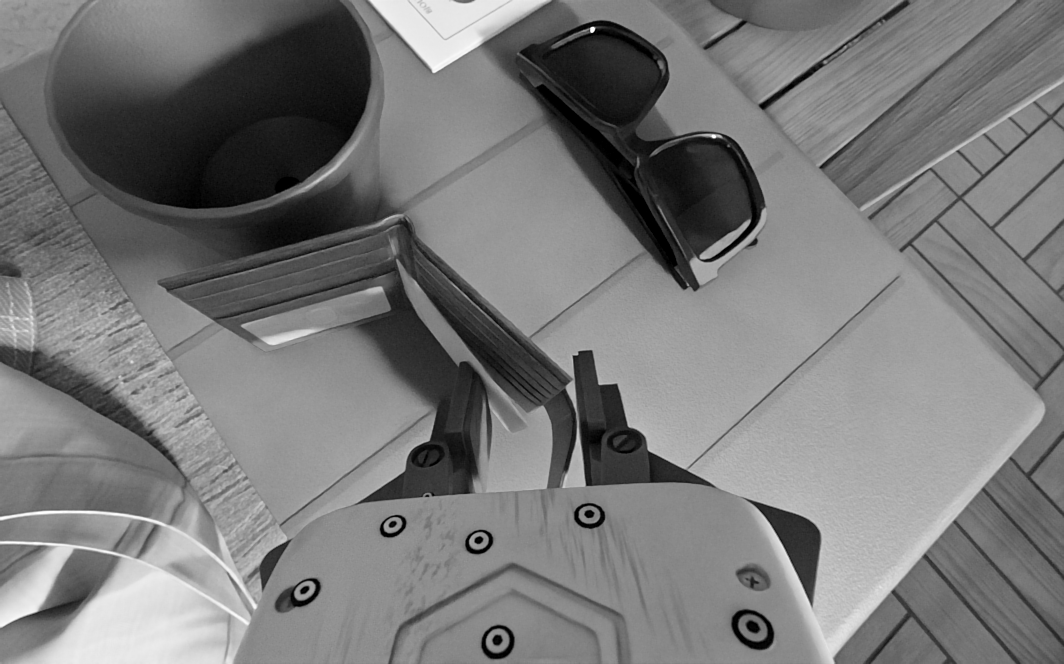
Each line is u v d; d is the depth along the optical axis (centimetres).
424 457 14.6
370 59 17.8
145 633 18.8
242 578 20.3
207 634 19.4
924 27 46.0
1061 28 21.9
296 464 21.6
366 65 18.8
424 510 10.9
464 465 14.9
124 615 18.4
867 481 23.7
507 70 27.7
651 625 8.3
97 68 18.1
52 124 16.1
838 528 23.0
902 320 26.0
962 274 90.2
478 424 16.6
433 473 13.9
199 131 23.1
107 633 18.0
